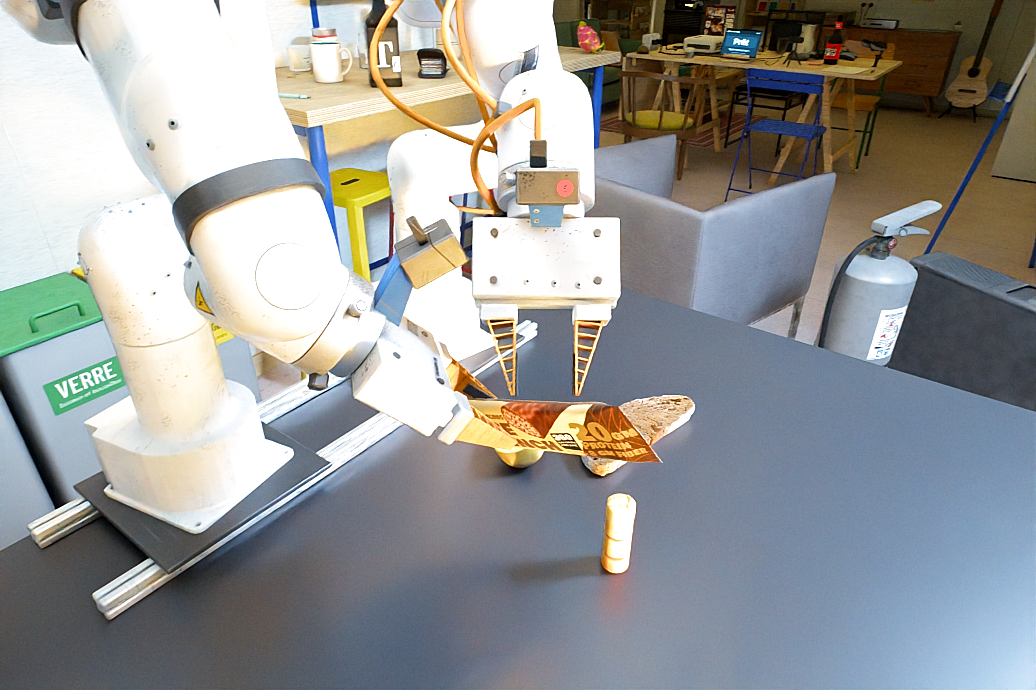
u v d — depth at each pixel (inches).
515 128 19.91
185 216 13.52
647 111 171.80
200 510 24.62
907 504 27.12
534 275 19.85
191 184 13.54
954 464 29.31
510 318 19.81
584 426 17.99
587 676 20.47
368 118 96.29
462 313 33.31
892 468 29.03
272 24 80.20
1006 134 178.88
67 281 66.93
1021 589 23.49
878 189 173.67
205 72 13.53
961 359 80.68
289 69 80.37
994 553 24.91
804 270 87.62
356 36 90.41
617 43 263.49
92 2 14.26
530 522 26.03
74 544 24.81
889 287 67.26
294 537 25.22
